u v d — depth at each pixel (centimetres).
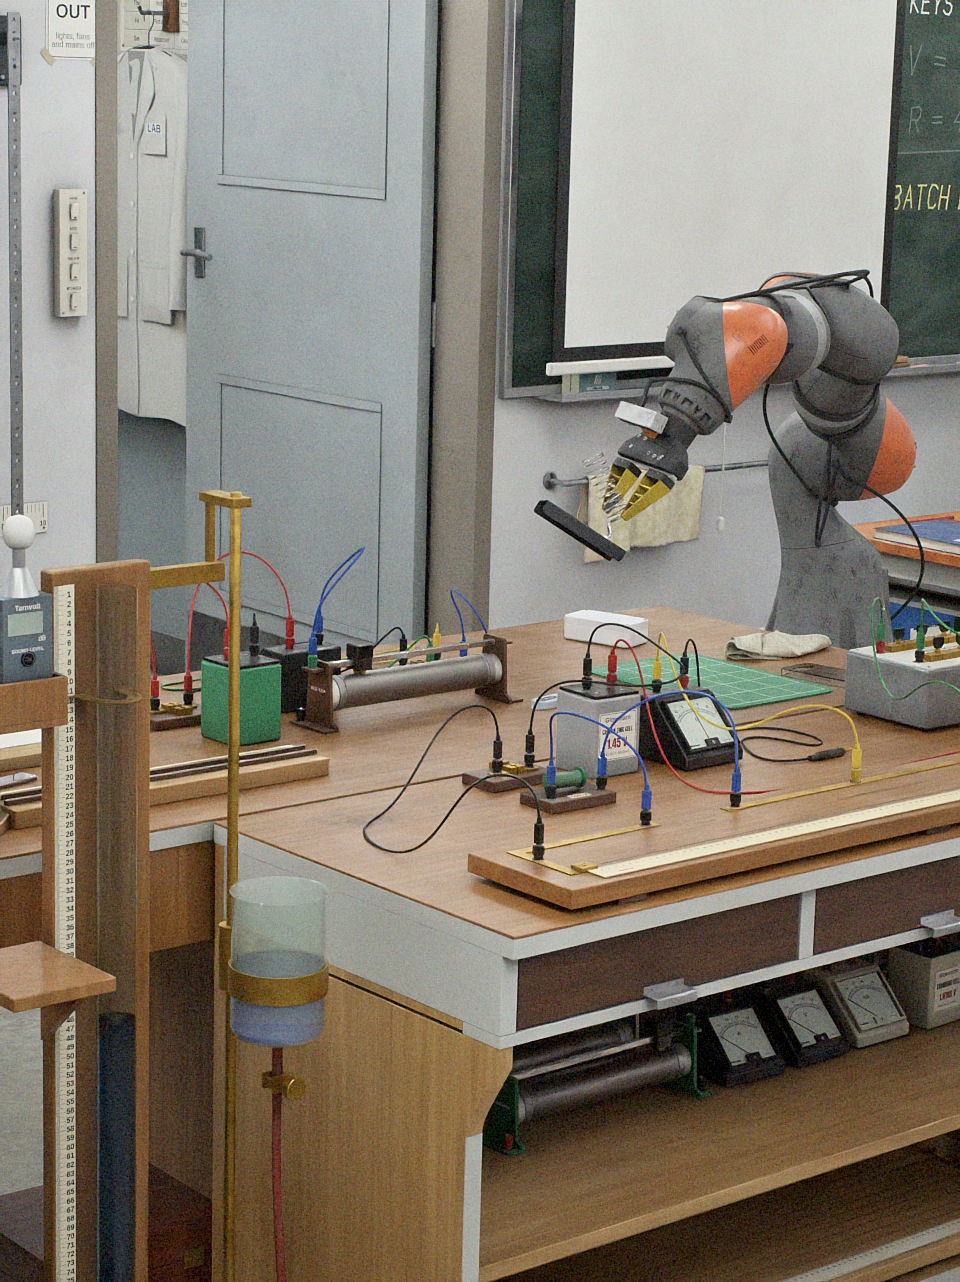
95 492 583.1
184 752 363.1
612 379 655.6
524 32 631.4
